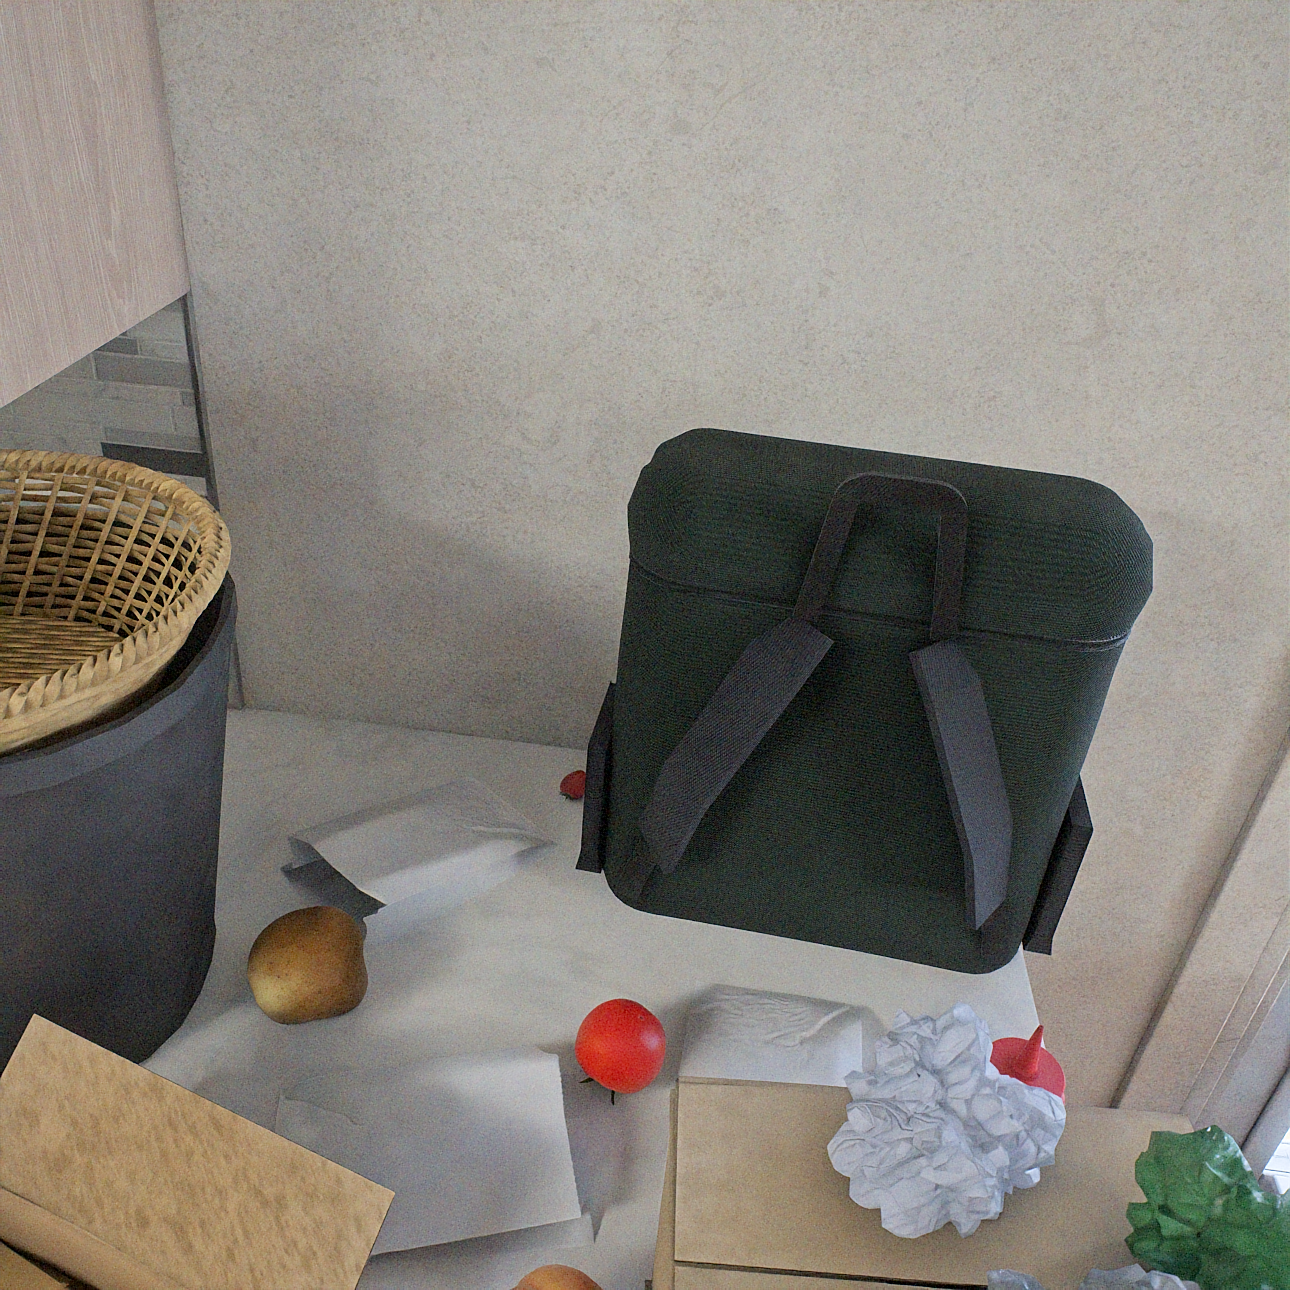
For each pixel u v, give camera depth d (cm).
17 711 57.3
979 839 80.3
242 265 93.1
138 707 63.9
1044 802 81.9
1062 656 75.8
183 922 77.8
